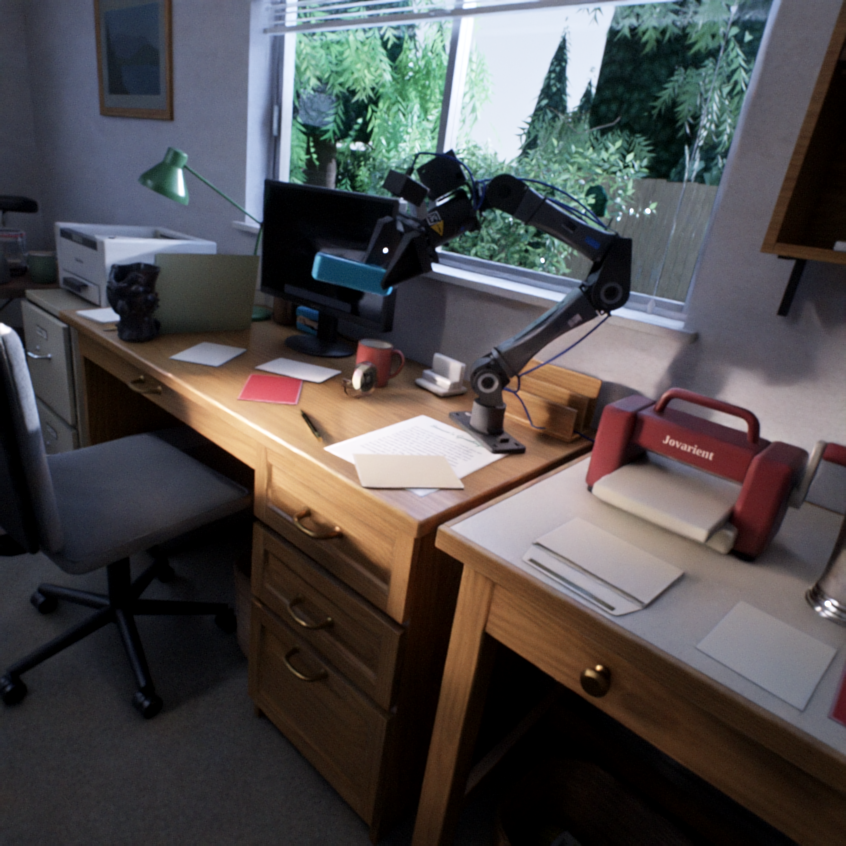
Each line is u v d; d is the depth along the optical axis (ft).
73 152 9.449
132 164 8.226
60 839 3.585
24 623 5.130
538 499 3.045
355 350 5.372
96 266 5.768
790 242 3.022
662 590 2.408
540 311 4.442
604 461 3.103
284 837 3.762
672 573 2.530
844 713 1.919
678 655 2.081
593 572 2.461
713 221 3.905
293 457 3.330
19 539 3.571
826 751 1.772
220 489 4.674
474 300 4.823
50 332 5.828
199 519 4.350
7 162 10.255
